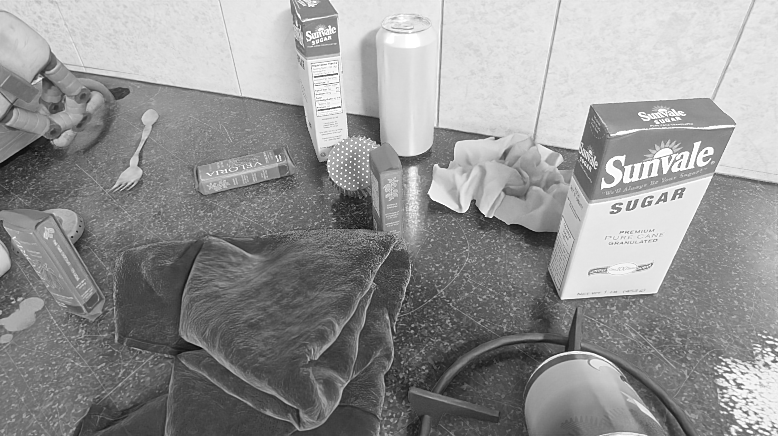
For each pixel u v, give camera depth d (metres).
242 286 0.414
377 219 0.476
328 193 0.579
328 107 0.577
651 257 0.420
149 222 0.550
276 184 0.594
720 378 0.392
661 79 0.541
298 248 0.455
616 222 0.391
